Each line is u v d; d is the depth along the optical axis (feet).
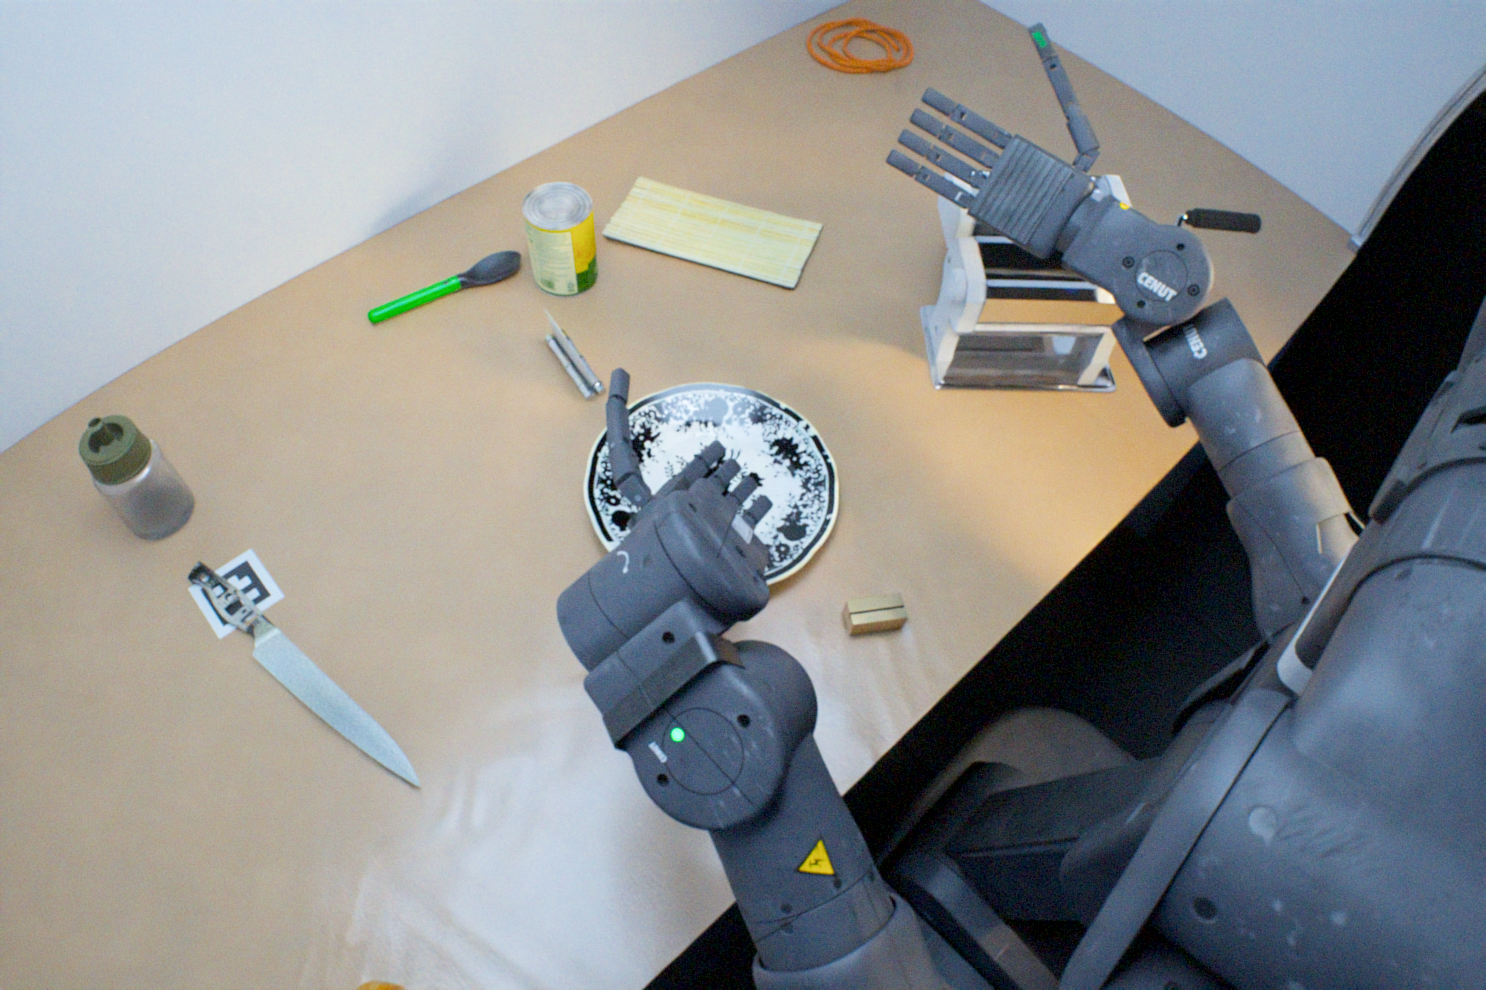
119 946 2.233
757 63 4.397
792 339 3.442
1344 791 0.983
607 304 3.513
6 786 2.440
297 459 3.087
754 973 1.616
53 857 2.344
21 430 3.080
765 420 3.146
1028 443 3.206
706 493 1.797
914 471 3.129
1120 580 5.810
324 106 3.158
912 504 3.056
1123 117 4.281
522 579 2.865
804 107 4.216
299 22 2.880
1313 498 2.266
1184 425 3.271
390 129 3.409
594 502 2.926
